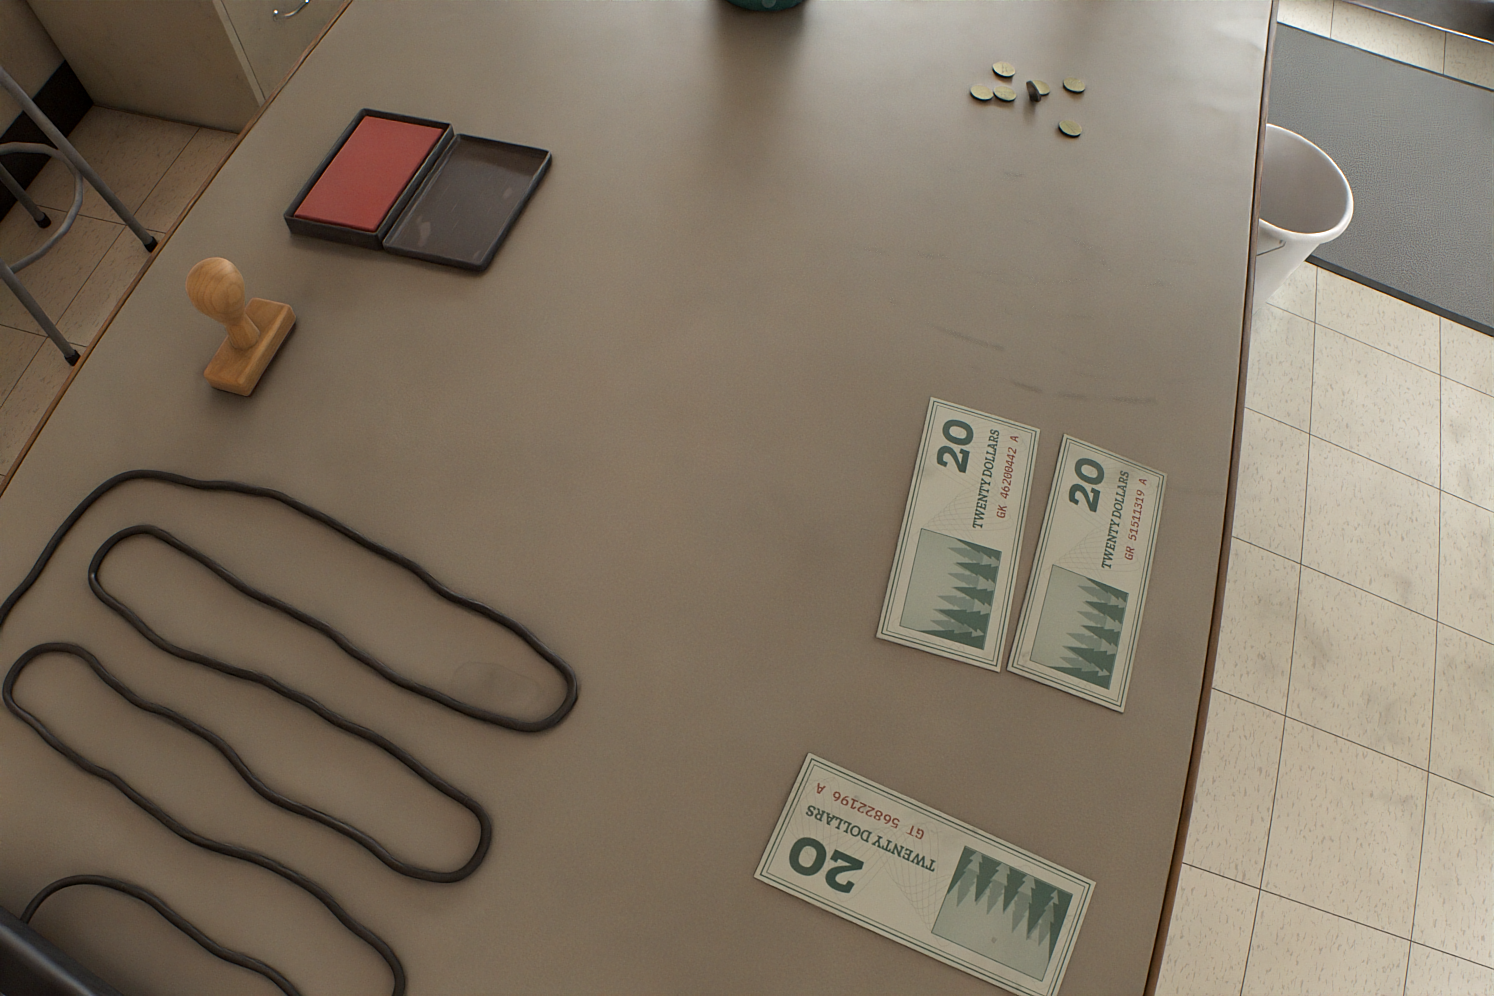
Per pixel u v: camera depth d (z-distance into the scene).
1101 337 0.542
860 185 0.569
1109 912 0.444
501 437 0.504
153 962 0.419
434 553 0.483
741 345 0.527
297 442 0.500
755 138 0.579
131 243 1.670
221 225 0.547
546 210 0.554
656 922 0.436
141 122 1.770
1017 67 0.615
